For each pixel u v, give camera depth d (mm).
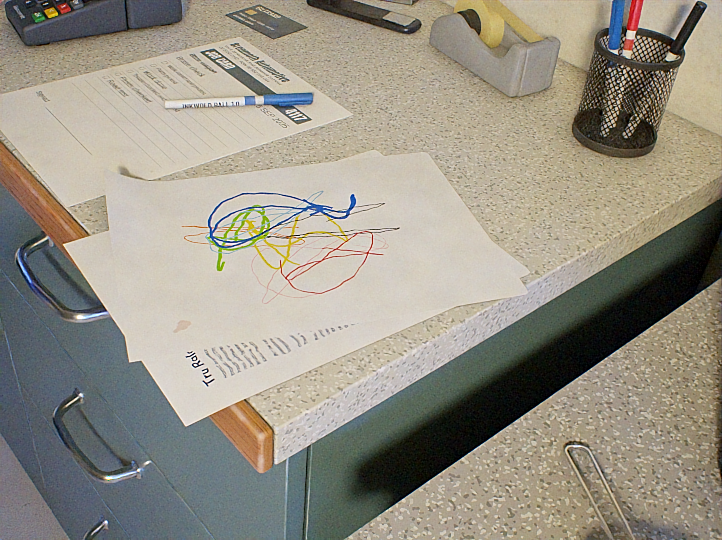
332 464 606
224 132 797
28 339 1049
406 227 699
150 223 678
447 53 959
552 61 892
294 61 925
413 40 990
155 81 866
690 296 953
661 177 791
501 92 902
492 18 912
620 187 772
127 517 991
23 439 1355
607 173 789
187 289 620
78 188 710
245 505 662
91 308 725
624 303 825
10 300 1046
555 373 802
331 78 900
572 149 819
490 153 803
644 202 755
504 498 522
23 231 875
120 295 607
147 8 946
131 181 711
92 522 1167
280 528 622
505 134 833
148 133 786
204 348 574
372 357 580
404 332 602
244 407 537
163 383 549
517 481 533
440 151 799
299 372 564
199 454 702
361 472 643
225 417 551
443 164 781
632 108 859
